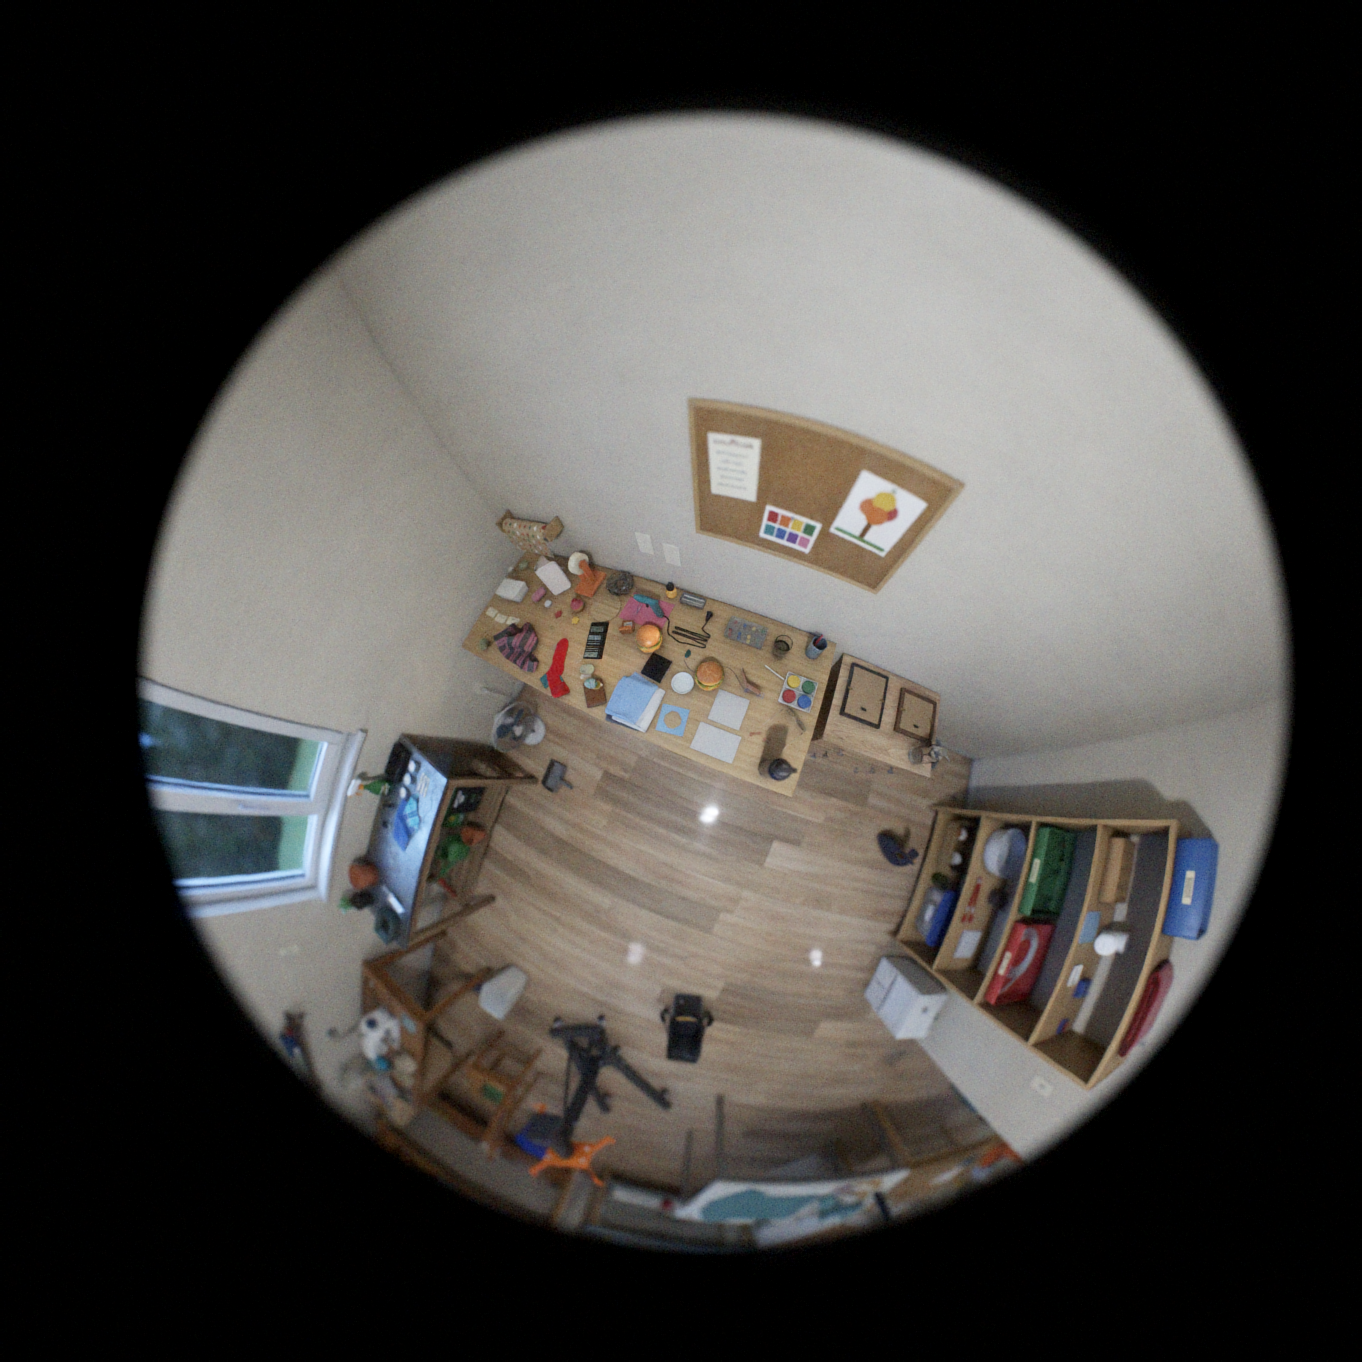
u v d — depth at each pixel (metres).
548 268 0.172
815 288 0.191
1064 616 0.472
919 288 0.132
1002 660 0.761
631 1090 0.852
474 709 1.455
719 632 1.178
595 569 1.286
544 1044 0.959
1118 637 0.378
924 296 0.139
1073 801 0.797
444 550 0.936
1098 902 0.369
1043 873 0.705
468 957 1.163
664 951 1.329
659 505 0.811
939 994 0.802
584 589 1.221
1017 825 1.085
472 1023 0.923
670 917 1.411
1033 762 1.159
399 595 0.798
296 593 0.368
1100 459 0.165
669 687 1.100
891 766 1.146
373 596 0.680
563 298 0.241
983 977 0.717
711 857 1.544
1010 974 0.549
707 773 1.708
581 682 1.101
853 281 0.162
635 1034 1.079
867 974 1.239
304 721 0.469
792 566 0.867
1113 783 0.600
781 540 0.765
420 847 0.790
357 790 0.725
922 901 1.291
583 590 1.220
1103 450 0.150
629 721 1.024
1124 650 0.384
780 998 1.208
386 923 0.606
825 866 1.519
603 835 1.567
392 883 0.706
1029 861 0.738
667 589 1.177
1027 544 0.404
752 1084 0.909
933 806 1.569
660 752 1.744
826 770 1.716
